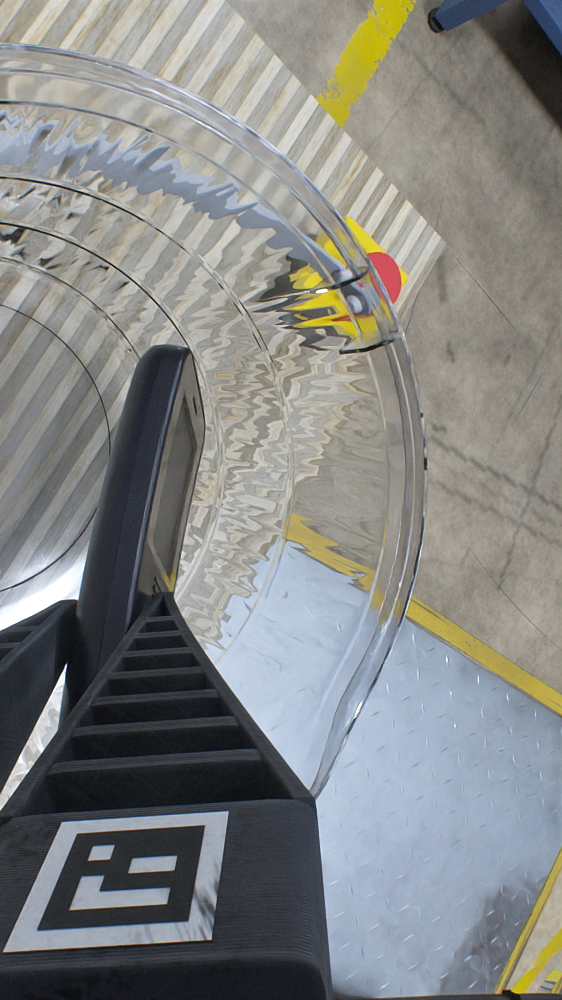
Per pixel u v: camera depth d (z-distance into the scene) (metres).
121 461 0.182
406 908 1.878
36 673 0.157
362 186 0.631
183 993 0.068
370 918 1.824
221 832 0.083
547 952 2.180
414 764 1.823
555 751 2.069
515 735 1.982
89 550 0.178
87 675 0.163
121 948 0.069
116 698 0.122
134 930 0.071
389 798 1.799
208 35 0.552
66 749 0.108
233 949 0.068
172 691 0.132
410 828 1.846
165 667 0.143
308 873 0.077
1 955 0.069
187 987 0.068
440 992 1.981
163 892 0.075
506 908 2.062
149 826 0.085
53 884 0.077
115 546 0.173
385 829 1.807
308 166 0.605
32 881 0.078
